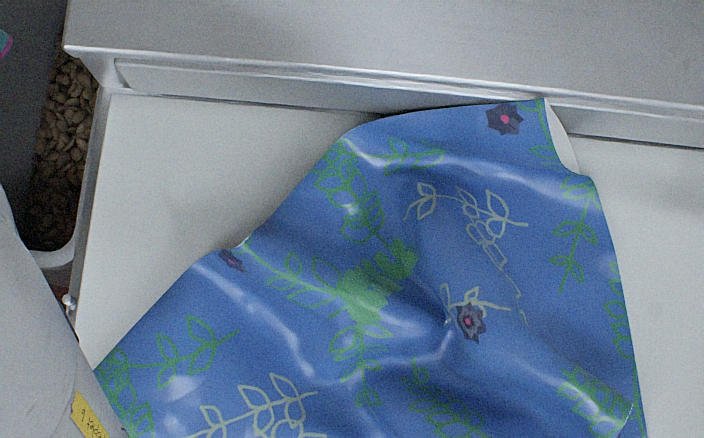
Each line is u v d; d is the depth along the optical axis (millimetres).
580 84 539
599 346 589
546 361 518
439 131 577
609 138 631
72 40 548
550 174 602
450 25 542
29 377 154
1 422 148
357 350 566
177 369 565
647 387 585
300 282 549
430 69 541
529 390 533
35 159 1415
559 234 603
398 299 567
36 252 946
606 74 539
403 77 543
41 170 1417
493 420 542
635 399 580
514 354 523
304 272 549
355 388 584
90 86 1438
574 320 592
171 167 616
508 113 551
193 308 573
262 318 584
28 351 155
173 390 564
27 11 1342
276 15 545
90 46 547
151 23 547
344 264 567
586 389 511
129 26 547
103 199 613
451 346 579
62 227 1399
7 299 154
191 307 573
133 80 583
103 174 616
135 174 616
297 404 571
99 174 616
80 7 548
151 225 609
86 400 173
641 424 577
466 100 559
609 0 541
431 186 591
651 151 616
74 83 1435
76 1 549
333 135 620
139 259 605
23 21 1332
